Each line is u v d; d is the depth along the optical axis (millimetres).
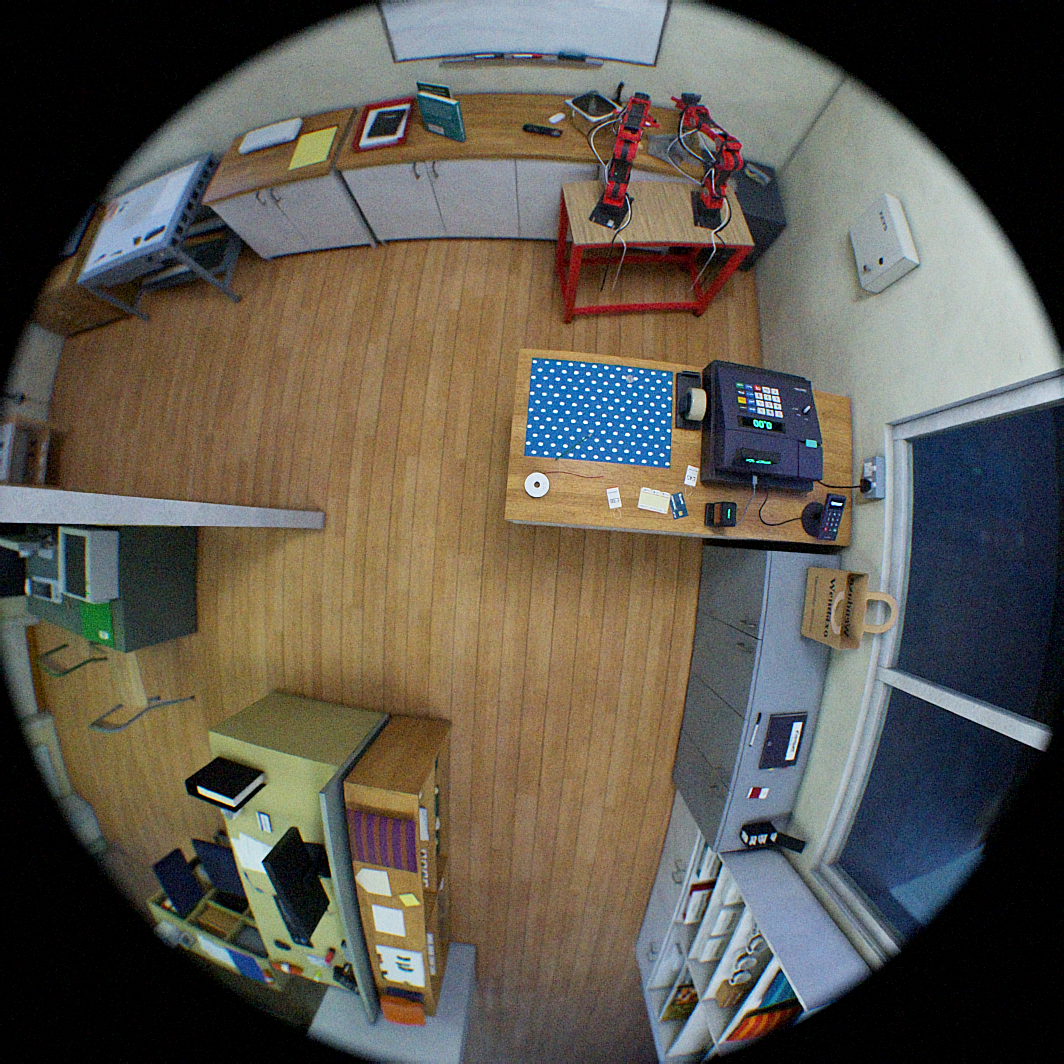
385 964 1761
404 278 2627
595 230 1763
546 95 1727
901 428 1415
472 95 1727
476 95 1727
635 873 2627
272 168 1727
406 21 1146
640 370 1707
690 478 1706
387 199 2099
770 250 2354
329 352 2627
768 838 1711
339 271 2627
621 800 2627
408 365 2627
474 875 2627
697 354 2627
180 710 2627
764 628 1767
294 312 2627
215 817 2627
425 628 2627
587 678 2627
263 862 1478
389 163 1785
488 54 1424
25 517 647
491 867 2627
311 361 2627
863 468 1629
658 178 1836
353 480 2627
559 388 1707
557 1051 2627
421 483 2627
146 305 2627
